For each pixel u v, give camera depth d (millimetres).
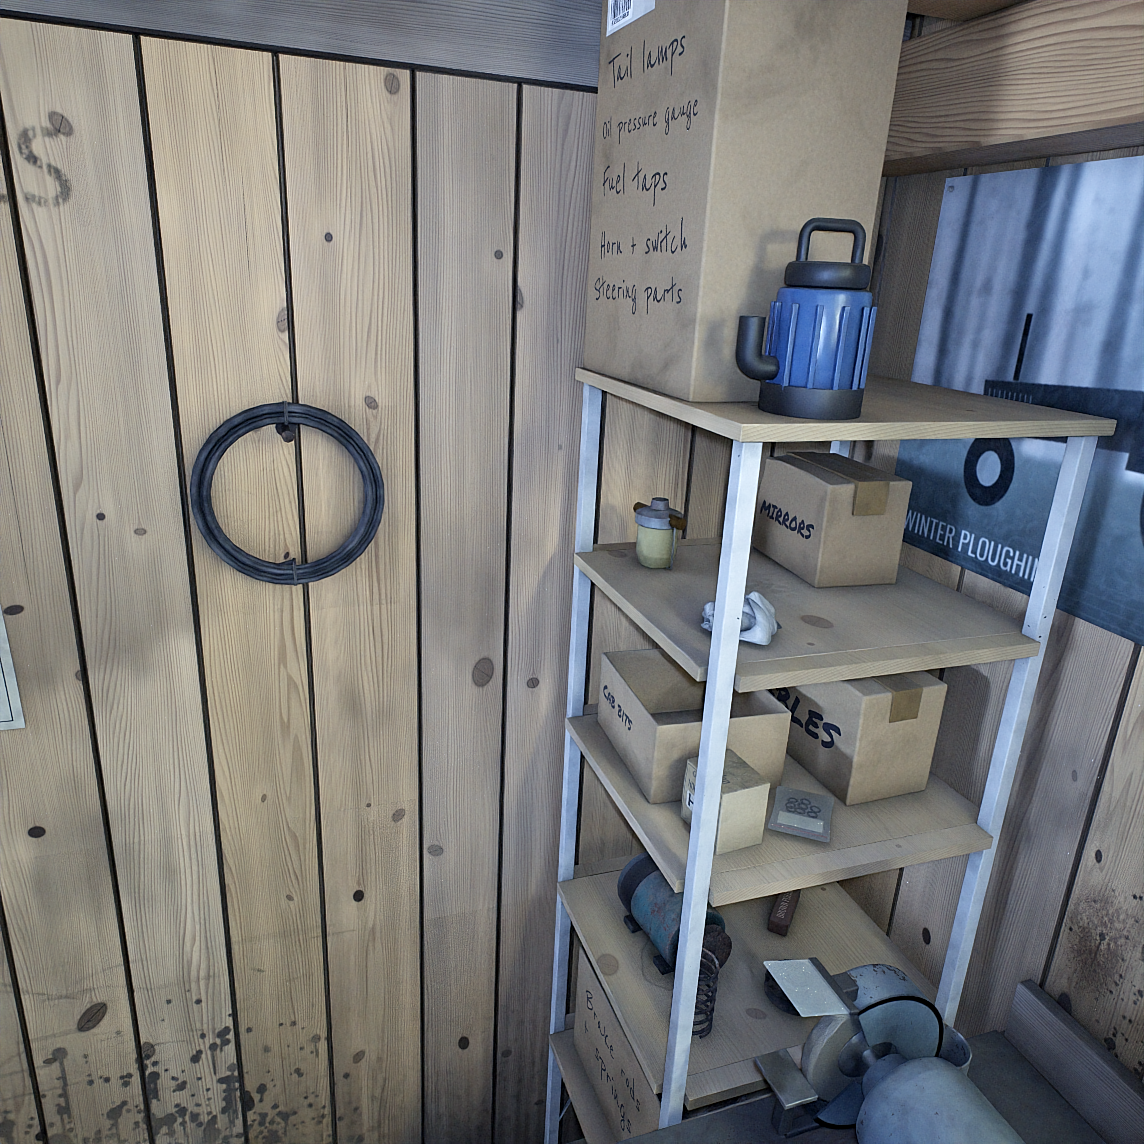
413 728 1403
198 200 1070
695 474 1421
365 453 1203
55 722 1215
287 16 1037
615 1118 1419
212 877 1371
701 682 1426
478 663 1404
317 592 1278
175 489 1168
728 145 876
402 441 1247
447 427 1263
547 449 1324
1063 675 1120
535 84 1155
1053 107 928
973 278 1214
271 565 1212
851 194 940
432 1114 1689
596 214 1159
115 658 1214
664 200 976
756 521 1366
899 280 1359
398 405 1229
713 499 1448
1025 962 1210
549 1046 1657
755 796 1080
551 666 1450
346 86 1082
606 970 1322
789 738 1315
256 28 1031
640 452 1377
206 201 1073
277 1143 1586
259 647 1276
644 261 1034
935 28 1259
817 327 852
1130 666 1034
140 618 1207
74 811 1264
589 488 1288
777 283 944
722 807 1065
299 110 1074
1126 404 1013
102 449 1124
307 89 1070
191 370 1128
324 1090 1582
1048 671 1141
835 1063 972
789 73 874
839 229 866
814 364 864
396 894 1496
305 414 1166
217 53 1029
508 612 1393
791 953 1375
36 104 989
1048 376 1110
